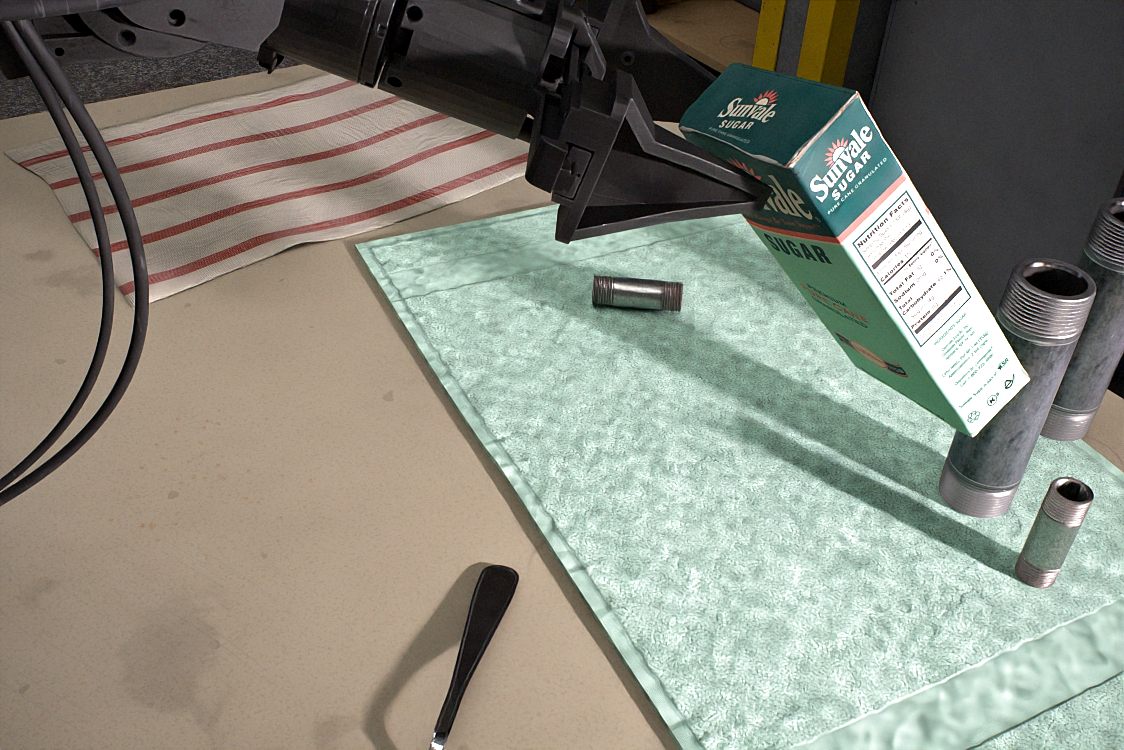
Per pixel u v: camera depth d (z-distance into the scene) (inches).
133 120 39.48
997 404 19.20
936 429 27.50
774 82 17.36
